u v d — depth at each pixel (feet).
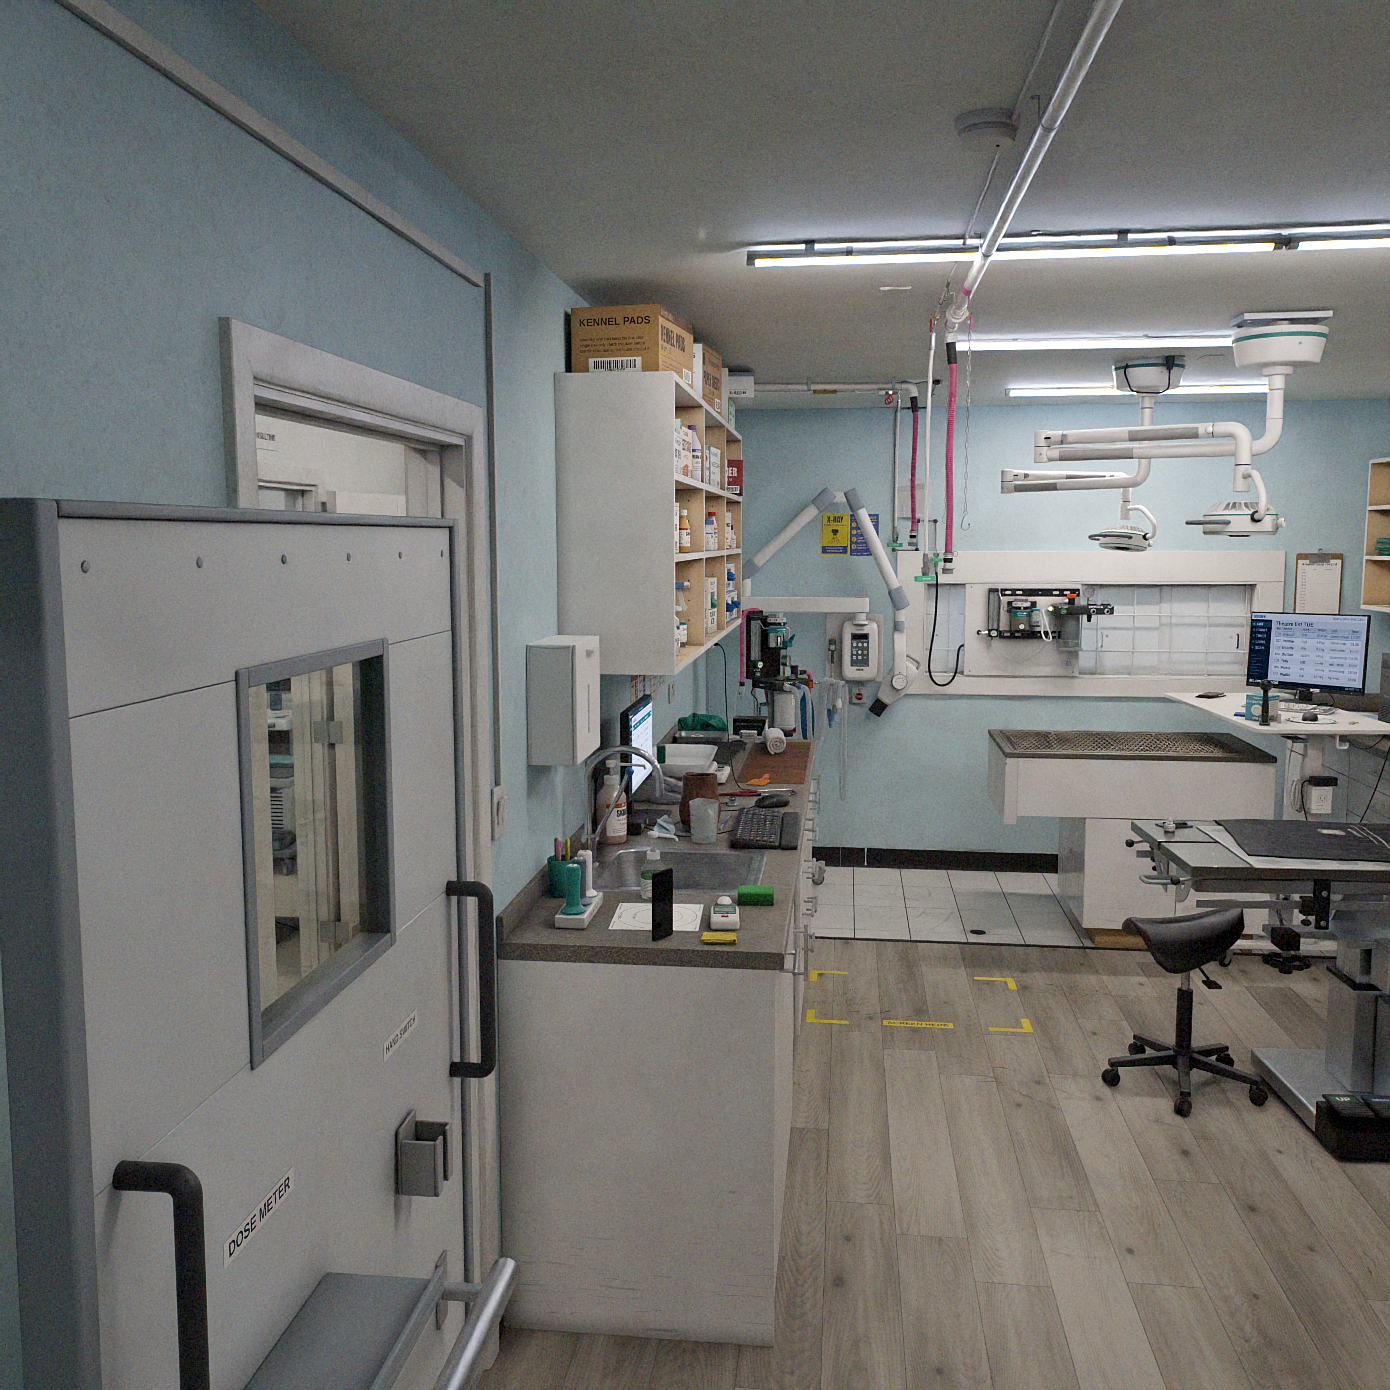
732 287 11.556
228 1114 3.150
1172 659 22.297
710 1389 9.004
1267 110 6.848
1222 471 21.635
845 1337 9.581
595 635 11.193
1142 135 7.249
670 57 6.049
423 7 5.491
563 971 9.336
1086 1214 11.313
